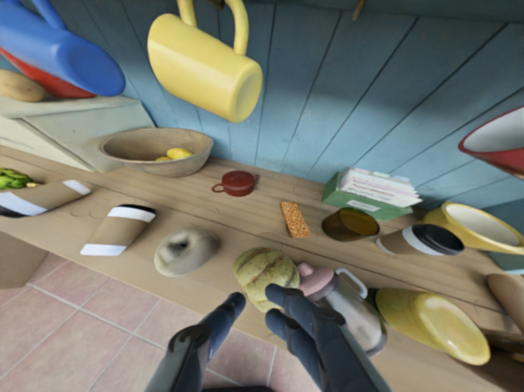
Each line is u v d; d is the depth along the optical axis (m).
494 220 0.287
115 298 0.733
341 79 0.221
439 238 0.206
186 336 0.067
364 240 0.295
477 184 0.297
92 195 0.304
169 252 0.171
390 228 0.329
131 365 0.583
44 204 0.244
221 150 0.450
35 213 0.244
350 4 0.154
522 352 0.130
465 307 0.221
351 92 0.231
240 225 0.288
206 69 0.120
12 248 0.719
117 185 0.334
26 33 0.146
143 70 0.304
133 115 0.360
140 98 0.372
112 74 0.199
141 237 0.247
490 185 0.290
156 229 0.261
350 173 0.325
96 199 0.297
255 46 0.218
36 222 0.246
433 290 0.235
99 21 0.252
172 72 0.129
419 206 0.399
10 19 0.143
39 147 0.296
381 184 0.305
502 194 0.299
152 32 0.113
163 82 0.143
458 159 0.267
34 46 0.150
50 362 0.566
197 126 0.394
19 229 0.234
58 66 0.160
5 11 0.143
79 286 0.753
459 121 0.221
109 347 0.611
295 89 0.250
